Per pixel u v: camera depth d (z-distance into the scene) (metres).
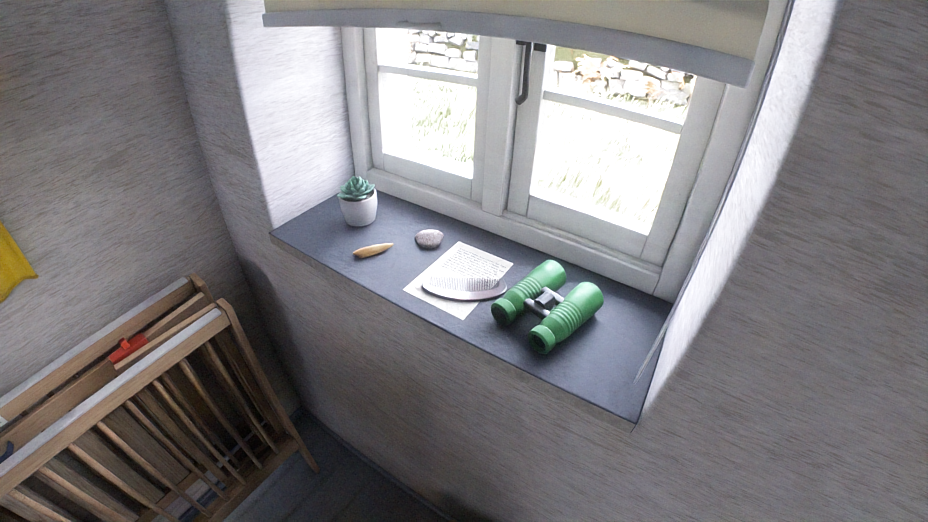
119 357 0.684
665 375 0.453
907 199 0.210
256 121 0.697
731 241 0.366
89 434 0.704
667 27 0.305
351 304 0.785
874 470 0.313
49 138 0.558
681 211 0.603
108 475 0.630
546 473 0.711
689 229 0.586
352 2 0.477
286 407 1.483
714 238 0.484
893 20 0.168
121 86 0.645
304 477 1.349
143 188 0.768
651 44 0.314
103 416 0.598
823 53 0.210
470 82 0.708
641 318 0.642
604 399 0.516
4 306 0.559
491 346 0.593
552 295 0.615
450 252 0.777
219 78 0.658
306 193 0.878
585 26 0.339
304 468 1.379
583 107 0.616
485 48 0.650
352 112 0.882
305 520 1.217
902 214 0.216
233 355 0.921
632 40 0.322
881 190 0.220
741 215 0.356
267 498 1.265
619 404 0.509
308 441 1.473
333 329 0.908
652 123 0.565
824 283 0.279
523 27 0.373
